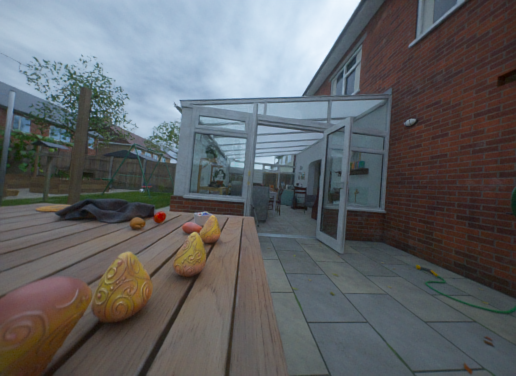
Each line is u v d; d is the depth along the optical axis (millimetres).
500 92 1786
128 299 158
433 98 2448
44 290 110
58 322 107
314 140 6178
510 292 1606
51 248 300
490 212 1782
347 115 4050
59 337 111
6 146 2481
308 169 7240
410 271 1962
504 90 1759
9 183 5794
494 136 1802
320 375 773
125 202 579
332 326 1060
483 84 1925
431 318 1210
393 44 3261
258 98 2923
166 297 202
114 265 163
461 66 2146
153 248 336
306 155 7647
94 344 140
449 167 2180
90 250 304
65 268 249
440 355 925
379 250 2625
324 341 949
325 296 1357
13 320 96
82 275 231
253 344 152
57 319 107
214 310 188
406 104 2871
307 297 1325
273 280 1525
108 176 9238
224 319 177
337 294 1398
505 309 1391
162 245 355
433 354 927
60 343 115
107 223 477
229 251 354
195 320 172
